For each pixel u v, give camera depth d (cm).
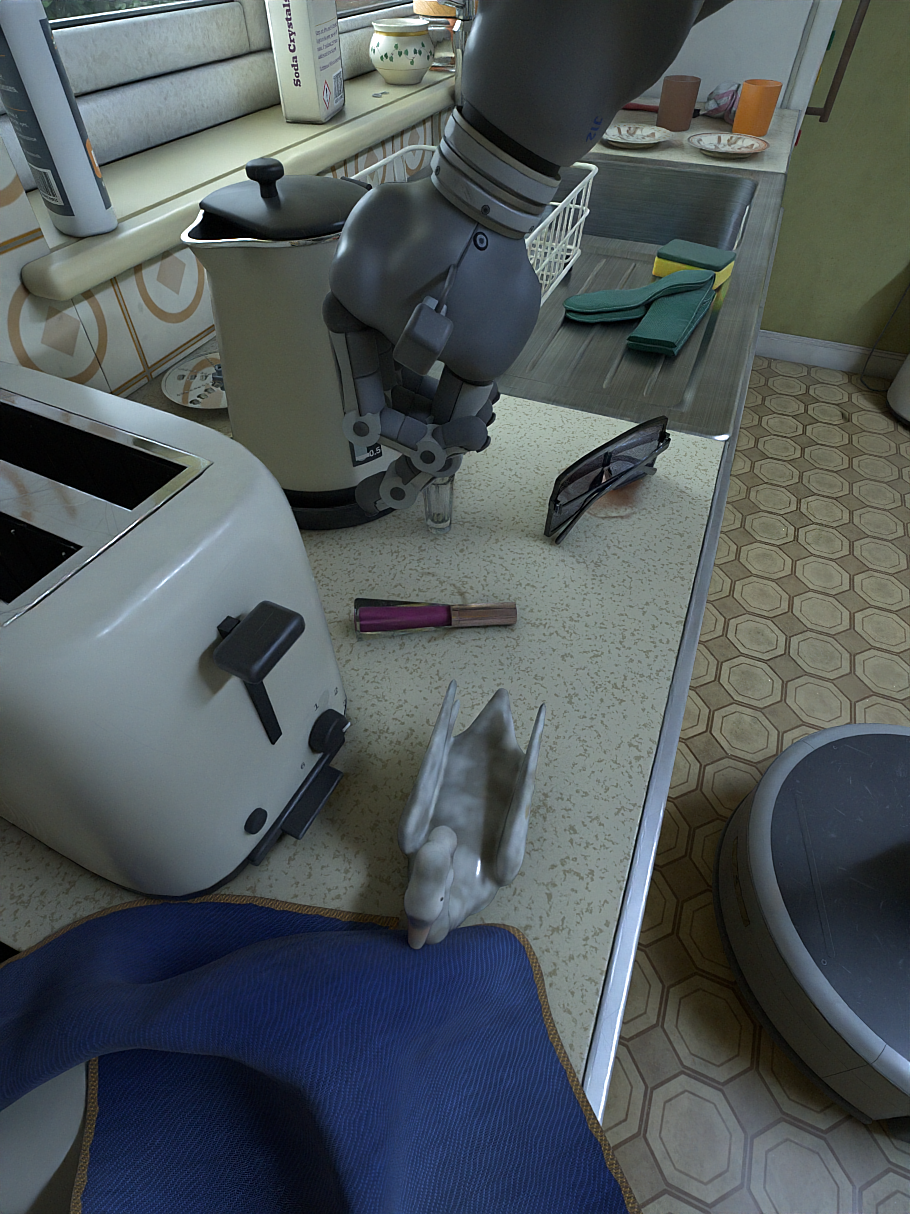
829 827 101.3
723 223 129.6
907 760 109.3
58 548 25.0
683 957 112.3
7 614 21.5
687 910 117.6
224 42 84.7
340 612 47.0
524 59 25.5
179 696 24.5
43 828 29.1
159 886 31.1
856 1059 84.0
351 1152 23.4
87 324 60.4
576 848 35.3
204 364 69.6
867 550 183.4
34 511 25.1
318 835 35.8
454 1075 27.8
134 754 23.9
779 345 256.8
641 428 52.4
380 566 50.3
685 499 56.1
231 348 45.1
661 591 48.6
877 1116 88.7
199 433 29.1
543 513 54.8
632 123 152.3
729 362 73.3
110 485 31.4
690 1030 105.0
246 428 49.4
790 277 240.7
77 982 27.6
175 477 26.7
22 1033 25.8
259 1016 24.6
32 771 23.2
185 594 23.7
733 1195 91.6
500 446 61.5
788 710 146.8
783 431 224.7
